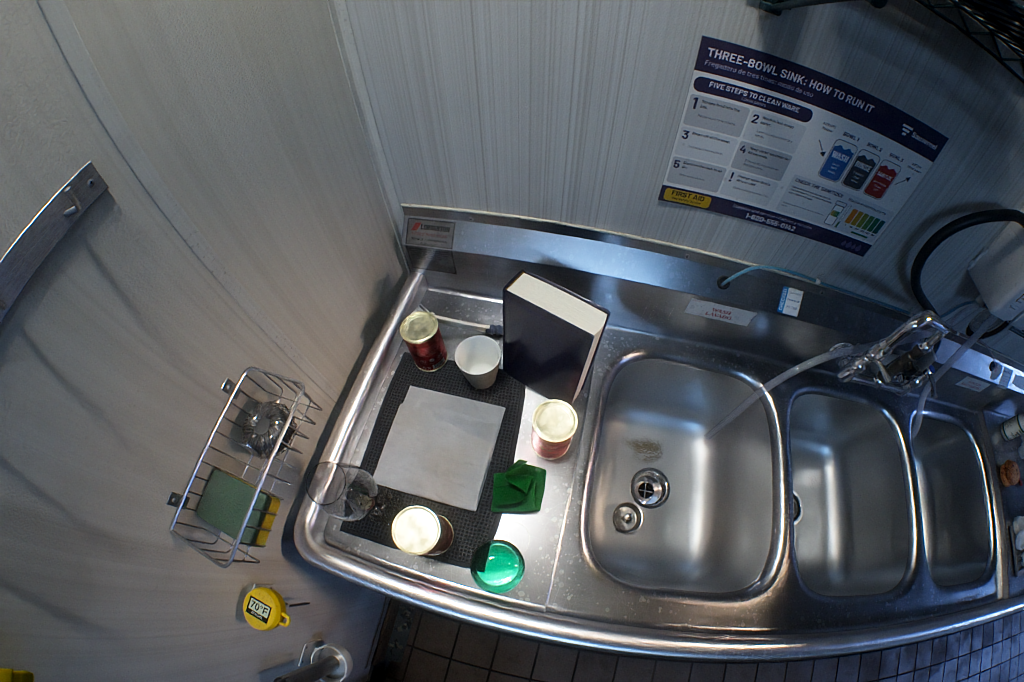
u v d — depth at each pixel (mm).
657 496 936
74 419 200
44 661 105
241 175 354
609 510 891
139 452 278
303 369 562
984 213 292
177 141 255
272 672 493
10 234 116
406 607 1207
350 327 686
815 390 751
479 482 621
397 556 562
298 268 505
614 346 808
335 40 413
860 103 325
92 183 179
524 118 513
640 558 815
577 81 444
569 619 493
